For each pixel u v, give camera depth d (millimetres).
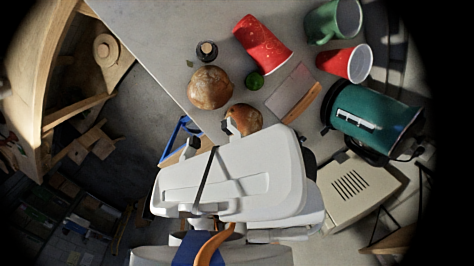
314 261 470
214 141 360
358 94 197
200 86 217
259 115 273
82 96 885
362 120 187
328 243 490
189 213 133
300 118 323
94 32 614
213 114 312
